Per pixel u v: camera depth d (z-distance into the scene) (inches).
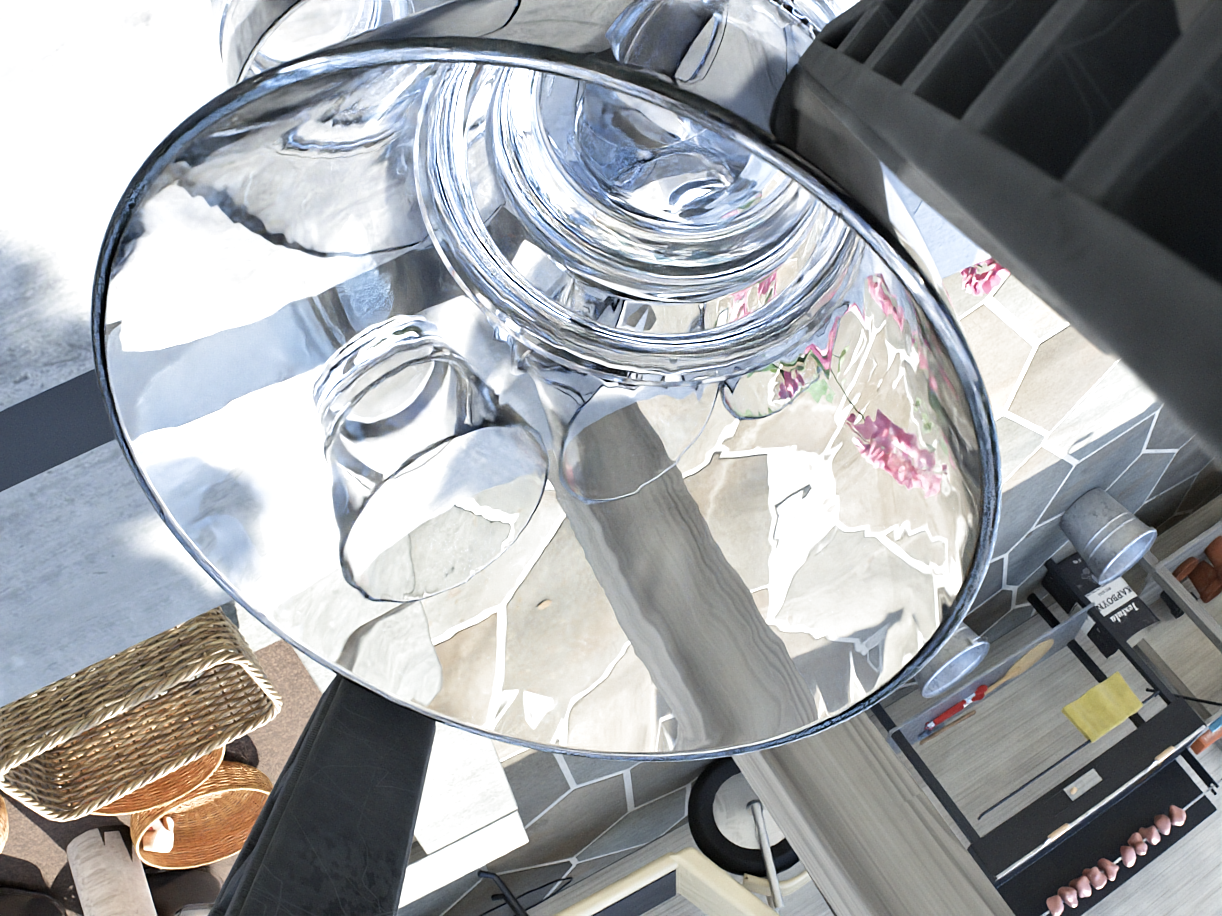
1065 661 169.97
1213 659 168.02
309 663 51.05
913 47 2.54
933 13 2.50
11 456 15.93
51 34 11.90
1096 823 142.68
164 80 13.12
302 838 4.07
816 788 38.00
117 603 19.49
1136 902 145.05
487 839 78.46
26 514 16.89
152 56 12.80
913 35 2.53
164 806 55.44
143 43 12.62
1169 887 145.88
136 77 12.89
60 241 13.92
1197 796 143.63
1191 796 143.72
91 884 56.12
